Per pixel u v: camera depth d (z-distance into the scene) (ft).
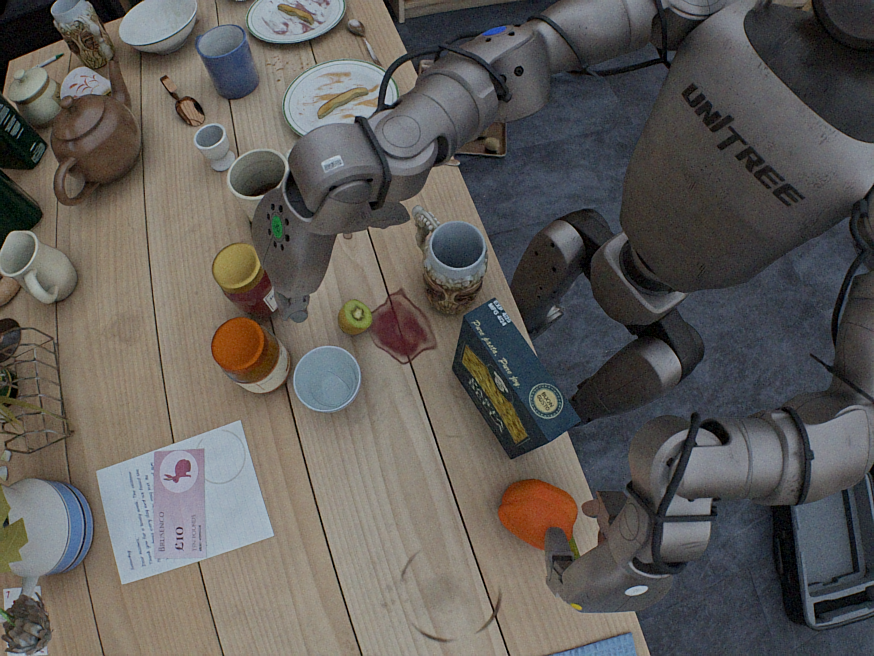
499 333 1.428
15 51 3.457
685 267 1.689
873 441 0.968
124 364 1.988
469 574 1.765
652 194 1.624
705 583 3.959
